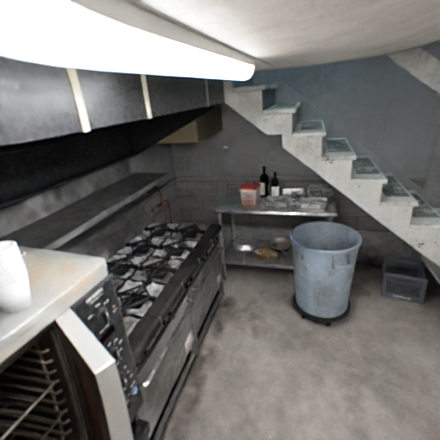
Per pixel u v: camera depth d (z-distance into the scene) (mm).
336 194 3267
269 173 3421
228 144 3427
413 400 2060
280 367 2298
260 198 3256
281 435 1875
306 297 2562
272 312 2864
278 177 3371
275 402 2052
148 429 1316
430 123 2808
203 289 2369
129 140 2751
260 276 3426
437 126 2804
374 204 2357
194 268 2062
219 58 823
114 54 411
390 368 2241
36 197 1877
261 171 3439
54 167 1959
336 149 2491
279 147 3275
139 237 2596
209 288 2515
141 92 1227
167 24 526
